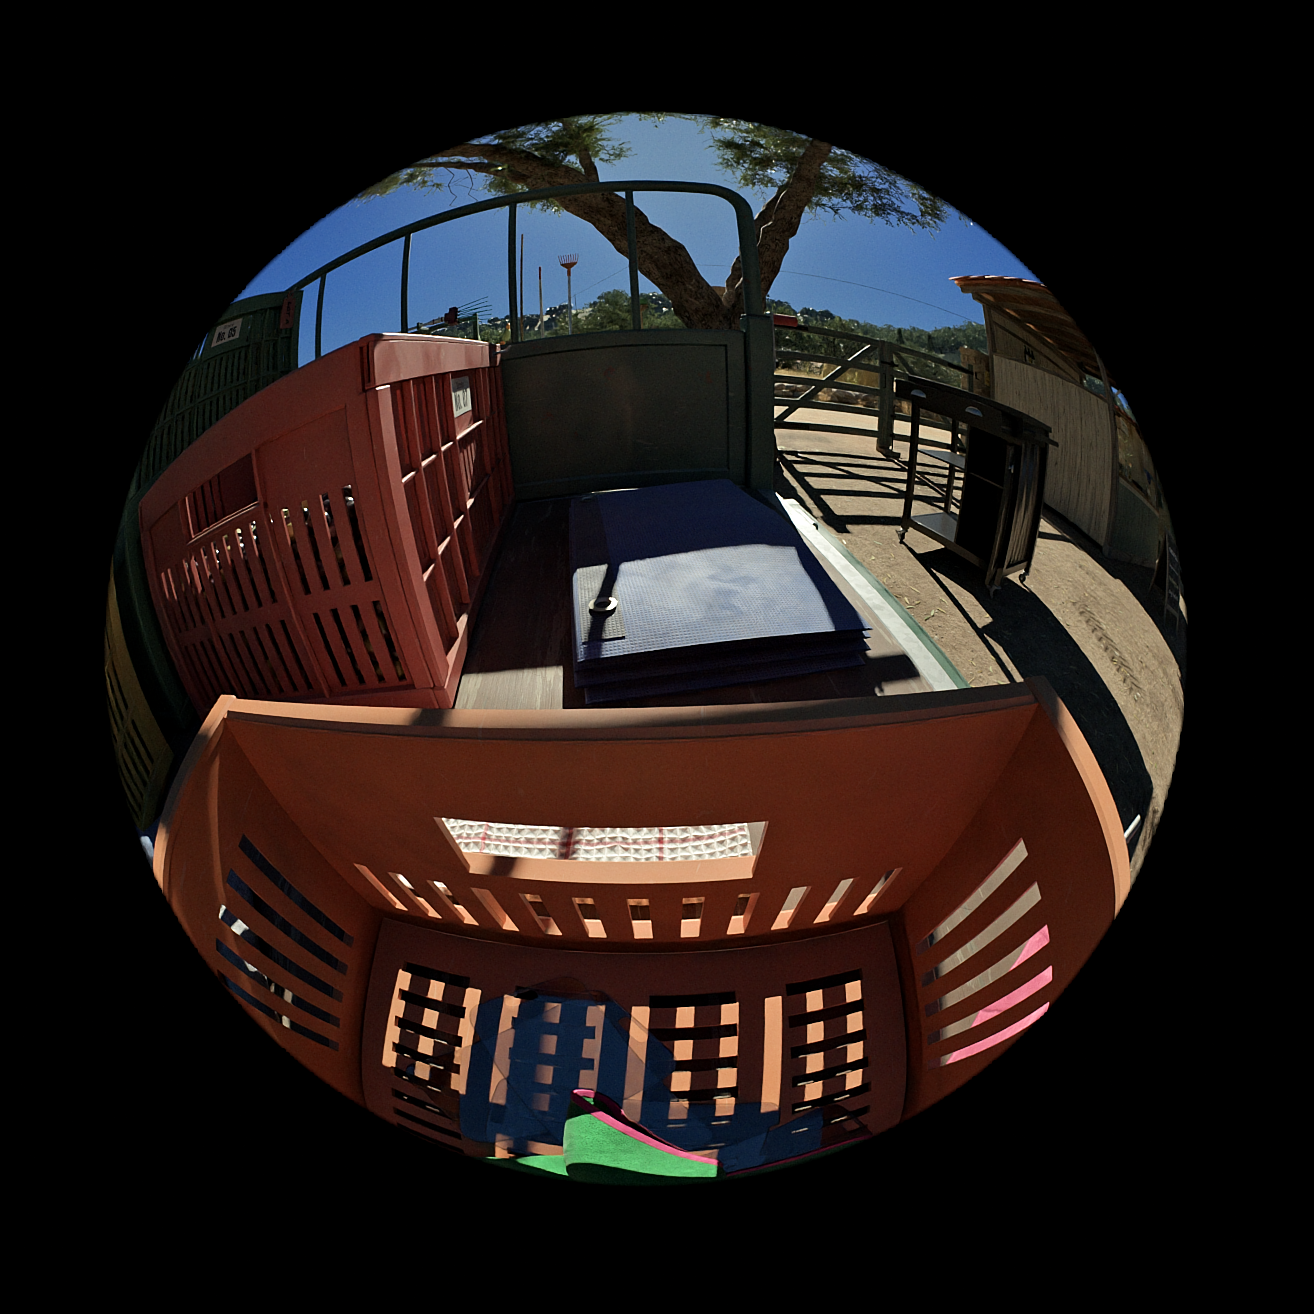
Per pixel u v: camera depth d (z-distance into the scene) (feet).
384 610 1.018
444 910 0.594
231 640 0.972
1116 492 6.480
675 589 1.329
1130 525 7.115
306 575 0.923
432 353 1.012
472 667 1.373
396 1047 0.451
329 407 0.694
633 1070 0.452
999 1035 0.307
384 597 0.973
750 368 2.244
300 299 1.363
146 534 0.624
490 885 0.519
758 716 0.365
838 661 1.275
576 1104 0.364
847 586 1.682
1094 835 0.210
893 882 0.538
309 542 0.884
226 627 0.938
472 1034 0.488
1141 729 2.880
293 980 0.338
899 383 5.303
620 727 0.363
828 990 0.542
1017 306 7.674
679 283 7.986
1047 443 4.471
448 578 1.335
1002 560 5.250
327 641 1.084
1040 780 0.327
